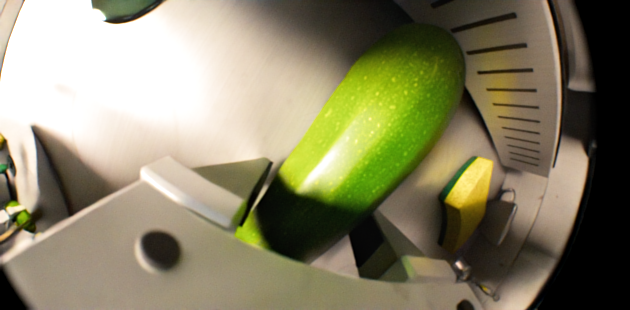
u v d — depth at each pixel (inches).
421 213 4.86
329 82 3.87
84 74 2.90
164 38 3.23
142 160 3.39
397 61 2.19
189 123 3.50
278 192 2.73
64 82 2.76
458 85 1.99
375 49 2.63
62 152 2.89
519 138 3.08
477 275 4.87
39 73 2.43
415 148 2.08
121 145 3.27
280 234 2.46
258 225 2.72
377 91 2.25
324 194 2.31
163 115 3.39
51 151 2.77
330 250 4.34
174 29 3.25
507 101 2.76
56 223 2.06
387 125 2.12
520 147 3.25
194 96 3.47
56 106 2.75
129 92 3.21
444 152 4.75
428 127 2.02
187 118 3.49
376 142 2.15
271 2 3.51
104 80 3.05
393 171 2.15
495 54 2.22
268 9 3.52
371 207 2.35
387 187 2.23
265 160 3.39
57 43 2.54
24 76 2.18
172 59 3.32
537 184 3.75
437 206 5.01
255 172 2.75
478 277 4.70
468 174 4.43
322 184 2.34
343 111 2.50
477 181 3.93
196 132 3.54
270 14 3.54
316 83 3.83
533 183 4.12
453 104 2.02
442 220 5.12
